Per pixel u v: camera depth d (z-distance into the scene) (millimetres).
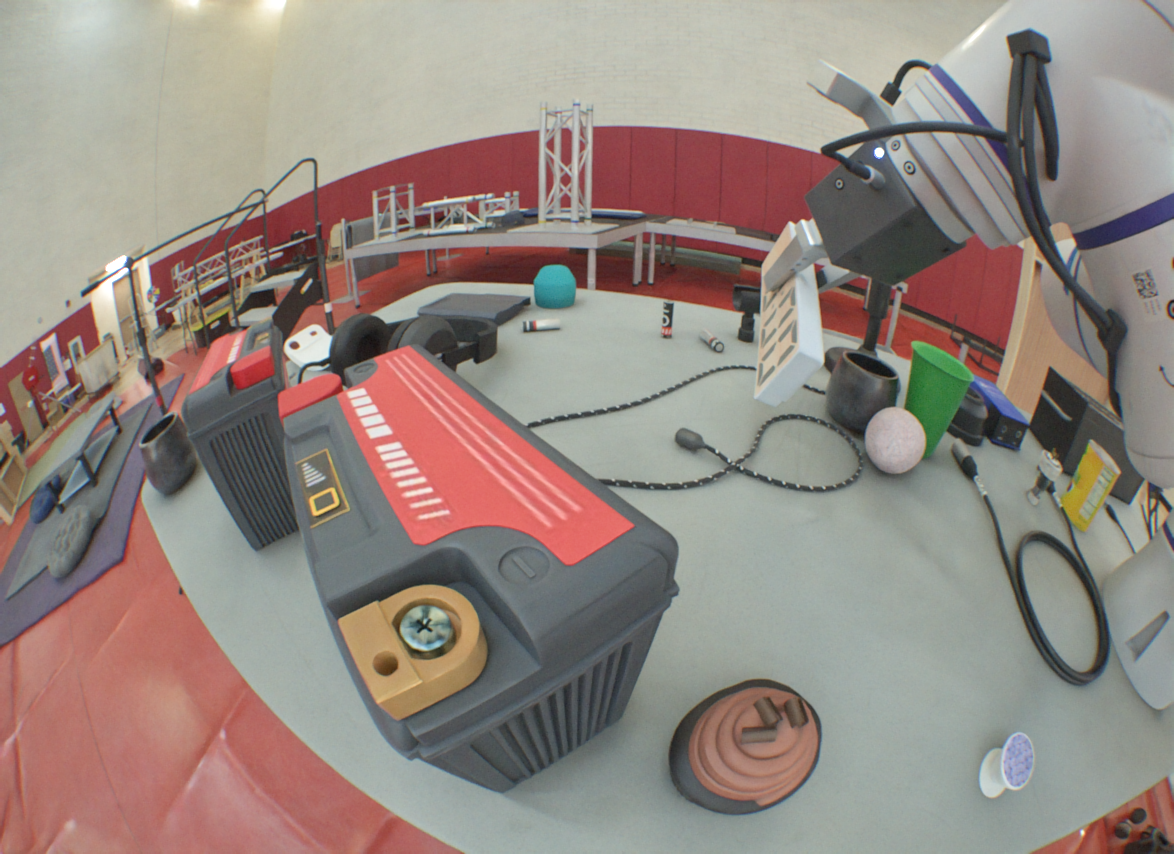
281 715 135
